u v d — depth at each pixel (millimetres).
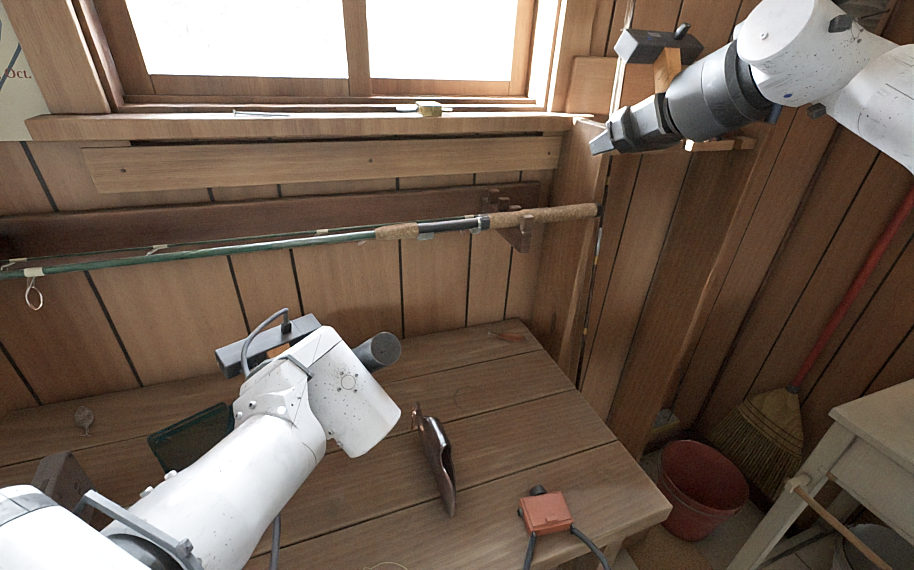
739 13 833
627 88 797
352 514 586
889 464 772
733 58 417
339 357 389
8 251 571
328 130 629
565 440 714
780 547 1188
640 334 1228
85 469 626
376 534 564
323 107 655
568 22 709
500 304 996
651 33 497
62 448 655
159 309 721
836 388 1205
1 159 552
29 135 546
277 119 598
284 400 312
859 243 1106
